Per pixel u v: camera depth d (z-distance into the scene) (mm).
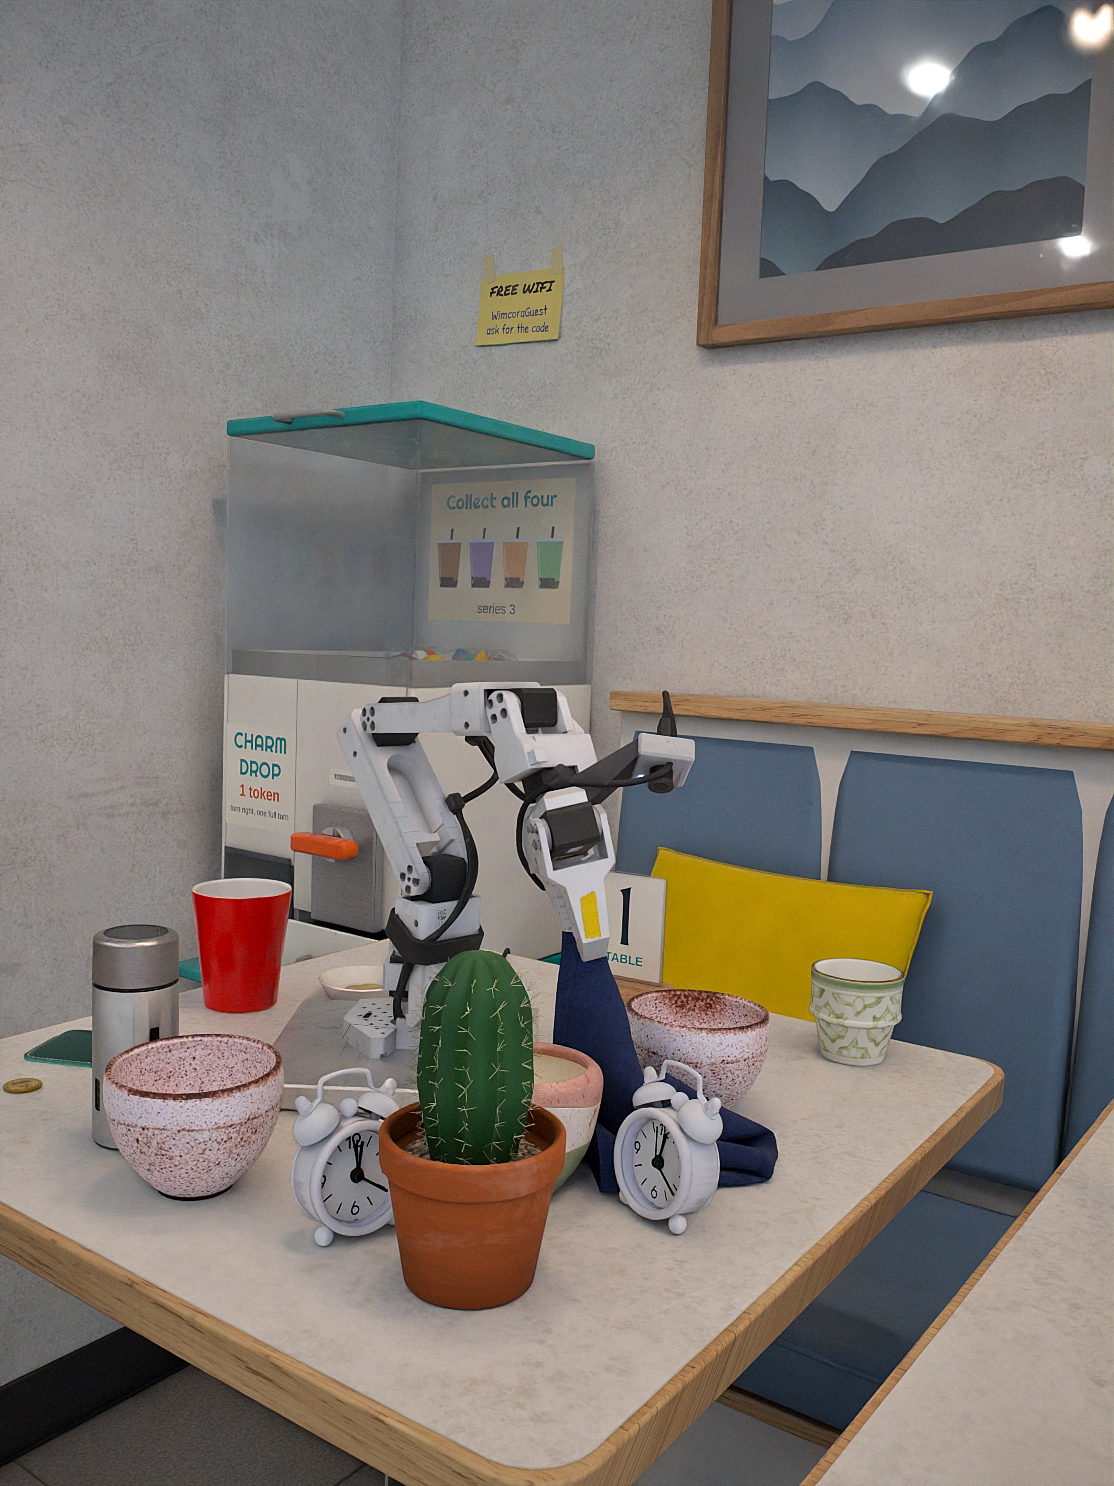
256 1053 717
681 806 1584
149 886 1643
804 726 1488
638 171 1653
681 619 1650
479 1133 573
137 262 1547
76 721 1534
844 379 1501
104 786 1575
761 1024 792
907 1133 801
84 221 1483
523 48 1752
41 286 1445
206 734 1699
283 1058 843
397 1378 517
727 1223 668
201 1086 723
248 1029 955
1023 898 1336
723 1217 675
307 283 1775
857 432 1495
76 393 1495
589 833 737
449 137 1838
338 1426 507
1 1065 855
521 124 1760
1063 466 1360
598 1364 533
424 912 829
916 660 1468
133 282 1545
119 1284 590
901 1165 753
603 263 1692
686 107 1606
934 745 1397
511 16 1761
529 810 779
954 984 1375
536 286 1758
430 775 891
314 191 1771
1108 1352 554
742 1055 780
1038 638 1385
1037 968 1325
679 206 1620
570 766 774
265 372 1728
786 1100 851
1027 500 1384
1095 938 1295
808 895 1403
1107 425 1331
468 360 1838
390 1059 850
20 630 1463
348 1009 957
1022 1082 1329
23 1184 678
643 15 1636
